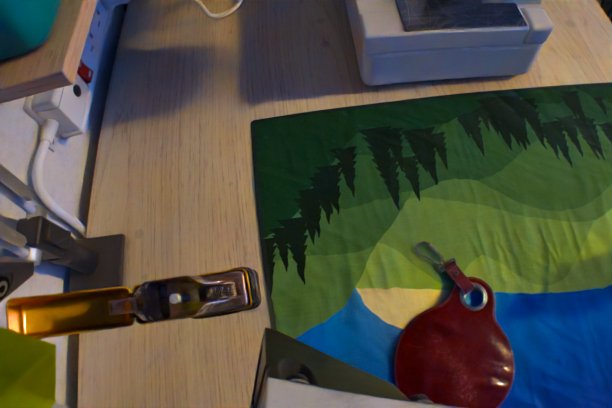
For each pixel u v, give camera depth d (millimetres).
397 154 345
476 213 318
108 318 130
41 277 294
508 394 260
